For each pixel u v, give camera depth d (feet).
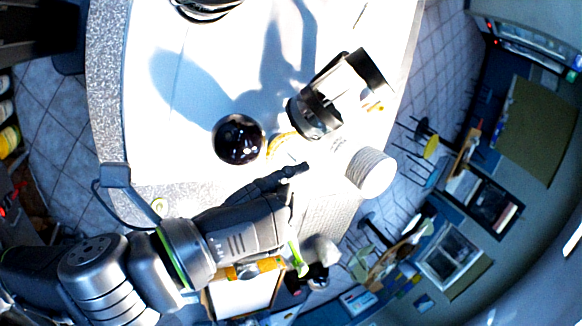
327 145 1.610
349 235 9.981
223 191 1.583
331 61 1.281
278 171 0.638
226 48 1.037
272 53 1.175
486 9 4.541
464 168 6.992
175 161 1.247
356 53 0.943
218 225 0.498
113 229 3.996
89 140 2.854
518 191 7.701
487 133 9.542
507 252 7.984
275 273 2.375
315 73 1.383
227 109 1.243
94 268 0.249
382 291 16.386
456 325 10.288
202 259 0.434
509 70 7.215
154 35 0.806
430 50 5.872
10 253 0.203
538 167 6.352
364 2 1.206
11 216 1.211
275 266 2.271
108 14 0.610
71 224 3.238
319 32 1.220
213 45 0.993
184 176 1.339
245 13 0.965
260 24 1.040
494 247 8.964
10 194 1.270
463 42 6.651
